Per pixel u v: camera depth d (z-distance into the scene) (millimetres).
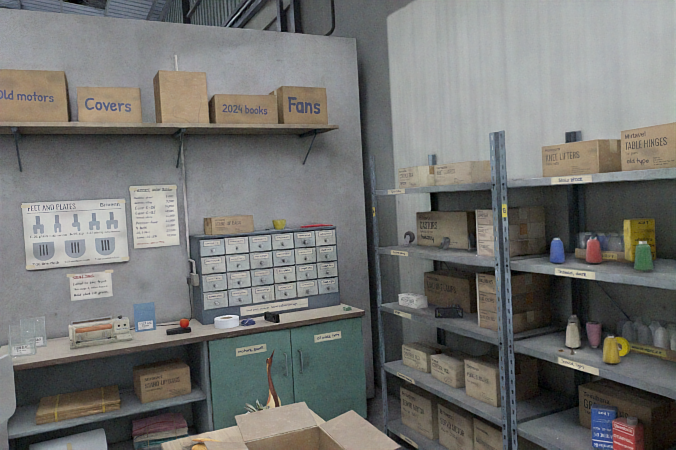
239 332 3534
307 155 4248
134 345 3283
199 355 3600
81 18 3645
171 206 3896
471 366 3046
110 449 3643
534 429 2610
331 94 4436
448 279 3496
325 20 5345
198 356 3632
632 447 2191
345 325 3872
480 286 2953
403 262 4389
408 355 3671
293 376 3709
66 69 3611
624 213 2626
